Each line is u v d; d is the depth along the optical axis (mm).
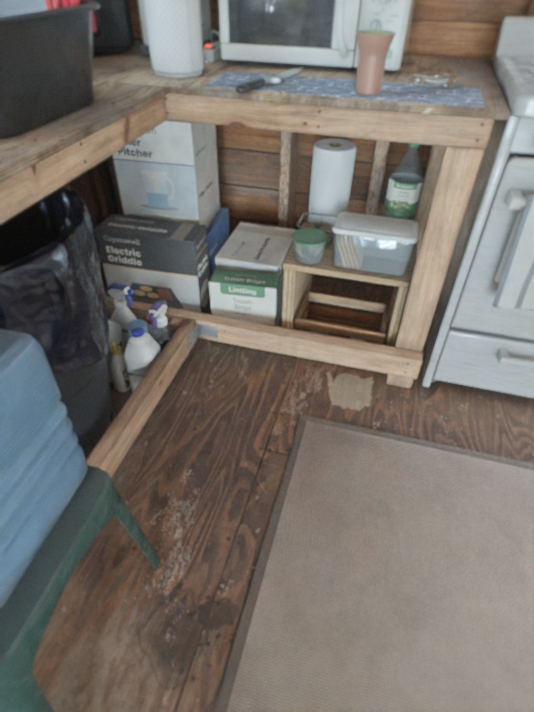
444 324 1442
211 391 1625
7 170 754
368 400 1601
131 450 1431
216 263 1781
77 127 926
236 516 1269
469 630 1061
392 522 1256
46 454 761
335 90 1188
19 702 724
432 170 1724
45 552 794
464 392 1636
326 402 1592
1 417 640
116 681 985
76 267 1005
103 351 1177
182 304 1769
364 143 1952
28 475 727
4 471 672
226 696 962
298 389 1637
